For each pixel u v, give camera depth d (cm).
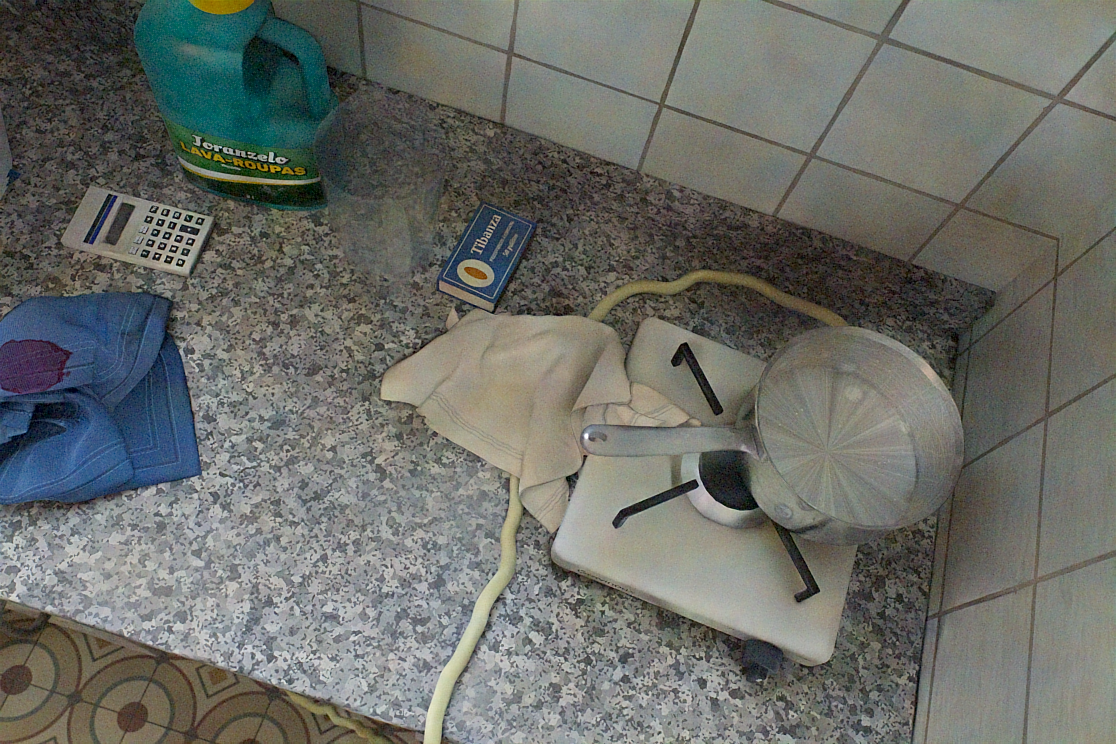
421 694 79.0
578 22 81.6
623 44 82.3
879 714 84.4
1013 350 90.0
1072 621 67.3
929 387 79.7
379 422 88.2
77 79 98.4
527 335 92.0
